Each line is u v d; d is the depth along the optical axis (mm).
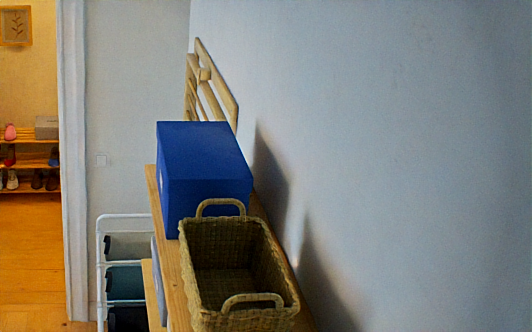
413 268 852
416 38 834
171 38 2925
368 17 990
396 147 907
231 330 1094
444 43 760
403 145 884
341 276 1124
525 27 593
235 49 1972
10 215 4691
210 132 1669
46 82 4697
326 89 1195
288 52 1429
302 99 1339
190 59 2555
